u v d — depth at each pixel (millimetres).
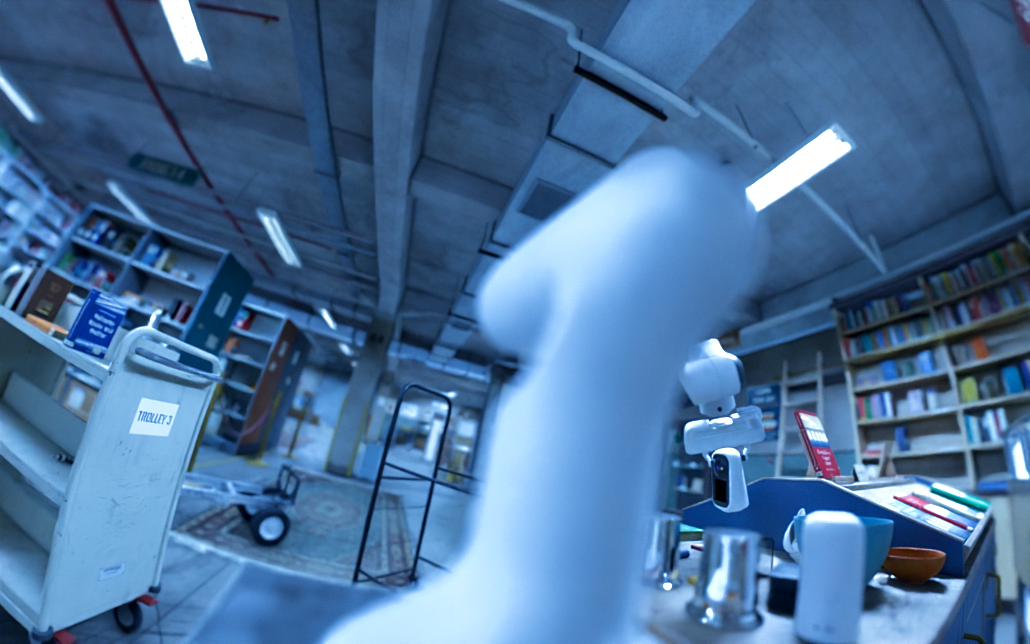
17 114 1919
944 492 638
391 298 5052
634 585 130
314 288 6670
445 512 3731
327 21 1727
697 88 1789
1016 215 1121
